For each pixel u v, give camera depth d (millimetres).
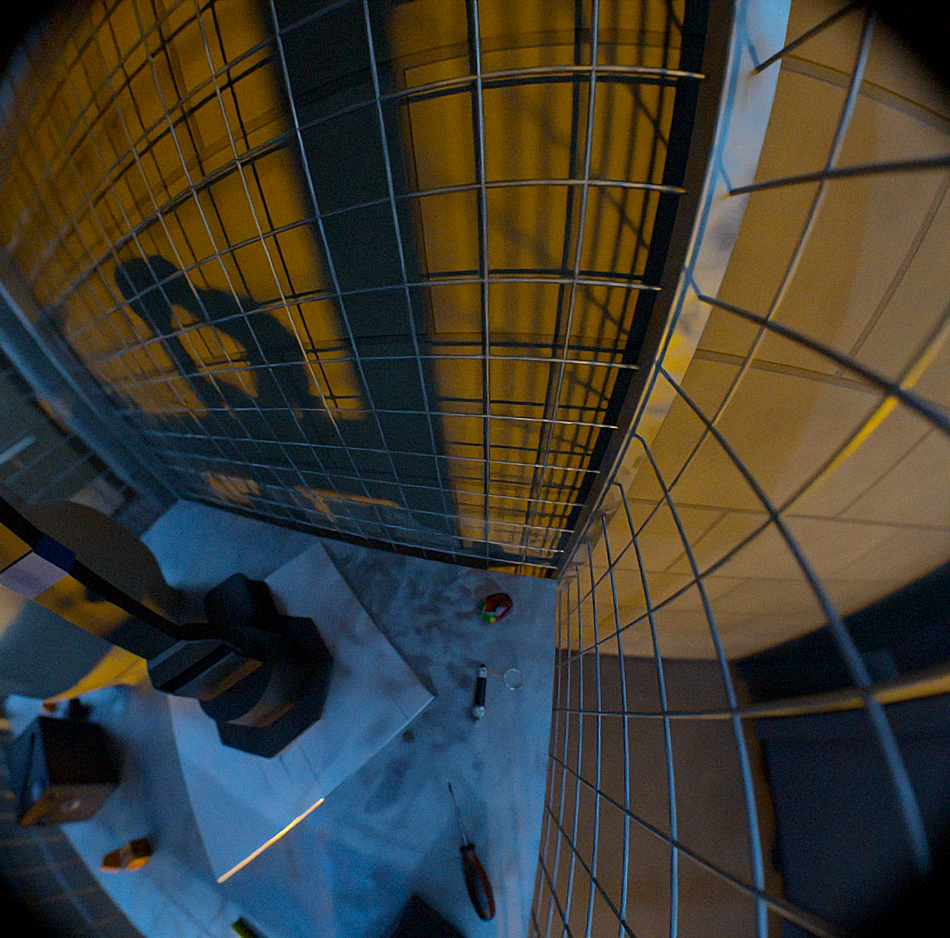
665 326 148
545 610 395
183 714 269
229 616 342
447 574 454
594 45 66
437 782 241
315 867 168
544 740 268
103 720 241
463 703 309
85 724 214
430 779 244
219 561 486
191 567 474
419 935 110
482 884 152
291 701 286
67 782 131
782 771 424
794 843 284
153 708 272
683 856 422
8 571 89
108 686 253
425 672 341
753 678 756
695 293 129
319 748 260
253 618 348
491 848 187
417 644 370
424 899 151
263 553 500
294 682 300
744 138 69
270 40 73
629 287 151
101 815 149
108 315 246
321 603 413
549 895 417
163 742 241
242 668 253
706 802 515
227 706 233
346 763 250
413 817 213
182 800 194
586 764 683
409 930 112
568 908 114
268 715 260
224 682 241
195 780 210
